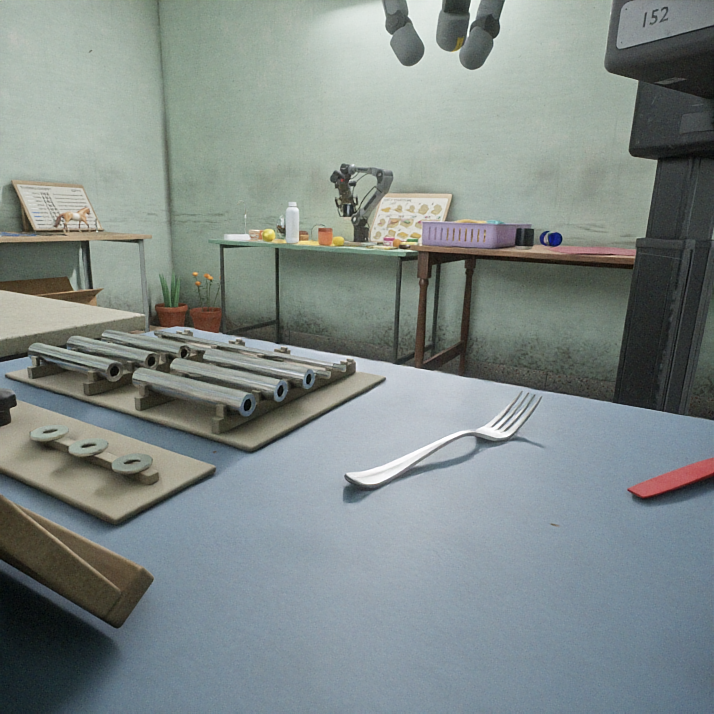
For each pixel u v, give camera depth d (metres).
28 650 0.216
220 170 3.914
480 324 3.176
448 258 2.709
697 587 0.265
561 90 2.716
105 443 0.372
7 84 3.109
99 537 0.291
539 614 0.244
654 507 0.339
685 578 0.272
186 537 0.293
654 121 0.828
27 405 0.466
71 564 0.200
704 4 0.545
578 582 0.266
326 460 0.390
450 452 0.410
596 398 2.915
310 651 0.219
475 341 3.213
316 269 3.673
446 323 3.281
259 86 3.601
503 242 2.419
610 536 0.306
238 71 3.660
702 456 0.416
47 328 0.739
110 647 0.218
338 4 3.210
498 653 0.221
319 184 3.526
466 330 3.129
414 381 0.584
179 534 0.296
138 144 3.911
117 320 0.817
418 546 0.292
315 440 0.424
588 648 0.225
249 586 0.256
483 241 2.423
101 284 3.823
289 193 3.656
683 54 0.575
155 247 4.176
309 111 3.453
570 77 2.684
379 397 0.529
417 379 0.592
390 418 0.475
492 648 0.224
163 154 4.111
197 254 4.198
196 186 4.060
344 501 0.335
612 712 0.196
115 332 0.614
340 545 0.290
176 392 0.446
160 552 0.280
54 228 3.254
